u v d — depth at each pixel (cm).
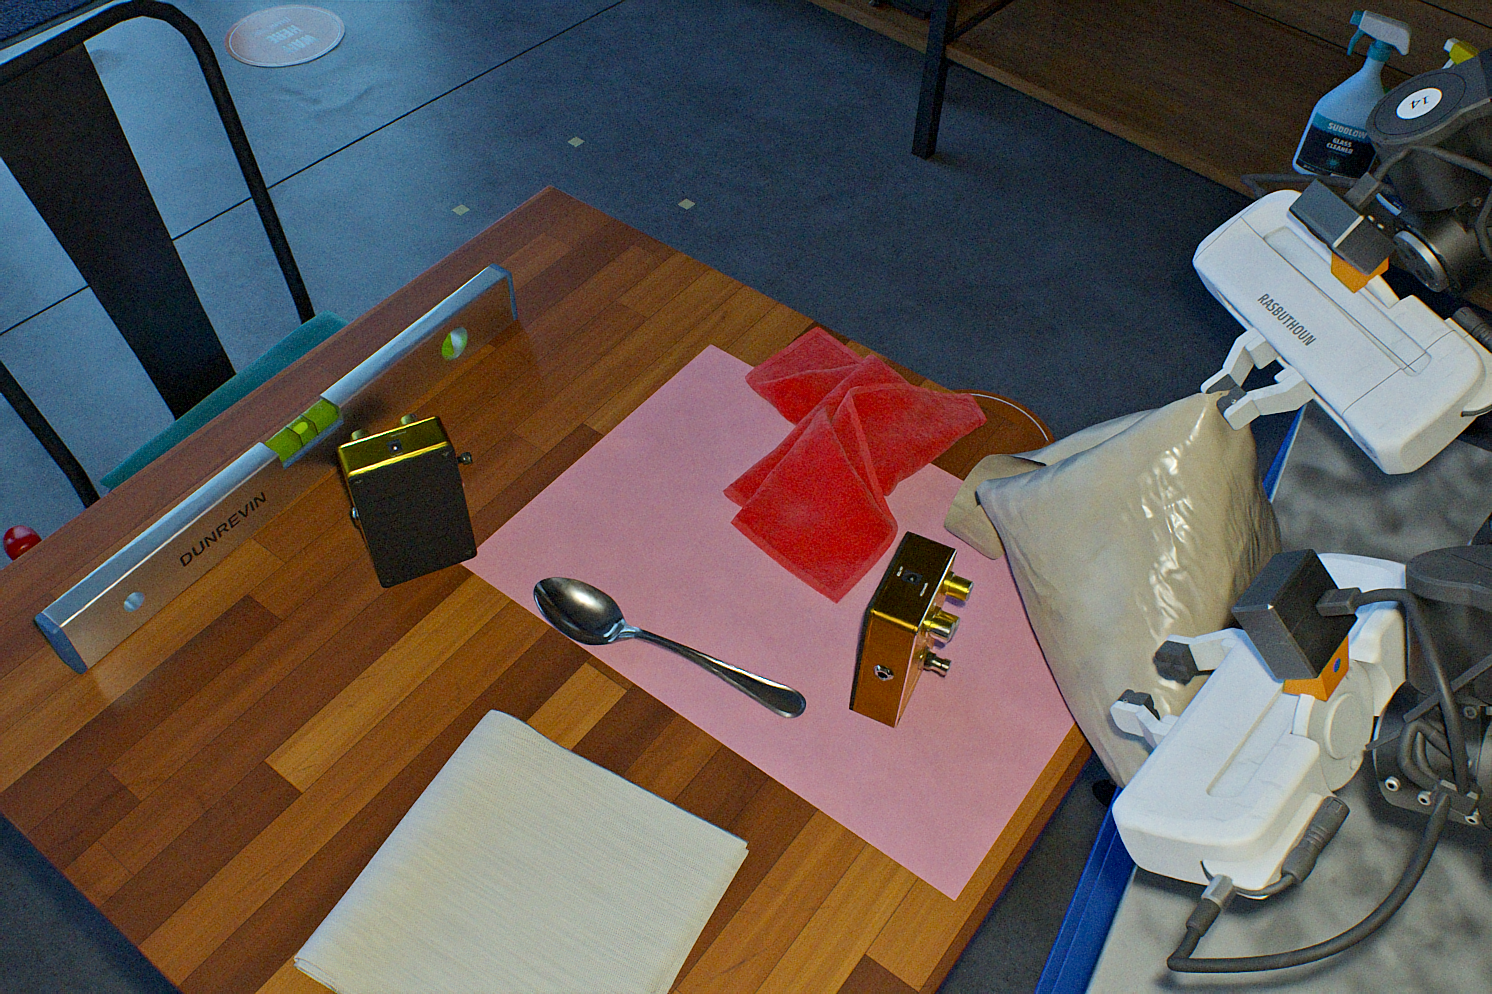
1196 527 76.1
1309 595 55.9
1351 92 200.0
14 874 153.7
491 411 103.3
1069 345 220.5
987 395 211.8
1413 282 234.7
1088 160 256.2
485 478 98.6
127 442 200.0
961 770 83.5
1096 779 161.7
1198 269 80.1
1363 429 68.5
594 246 117.1
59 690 85.3
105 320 218.0
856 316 223.7
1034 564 82.5
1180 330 223.9
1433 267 71.1
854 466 97.7
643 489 98.3
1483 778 51.6
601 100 264.9
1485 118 65.2
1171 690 75.2
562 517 96.3
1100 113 222.7
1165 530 76.5
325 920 74.7
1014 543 84.0
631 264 115.6
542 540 94.8
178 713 84.5
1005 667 88.8
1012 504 83.7
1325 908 79.1
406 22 283.2
